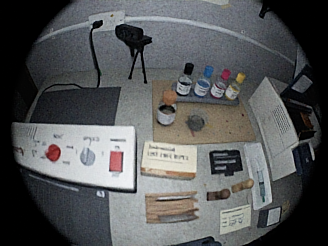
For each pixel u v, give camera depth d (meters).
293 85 0.288
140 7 0.321
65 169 0.211
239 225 0.266
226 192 0.262
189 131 0.406
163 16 0.350
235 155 0.368
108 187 0.224
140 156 0.353
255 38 0.400
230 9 0.314
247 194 0.320
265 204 0.291
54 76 0.476
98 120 0.341
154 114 0.422
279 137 0.340
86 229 0.194
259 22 0.330
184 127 0.411
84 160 0.212
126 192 0.270
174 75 0.534
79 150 0.238
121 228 0.246
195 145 0.388
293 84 0.284
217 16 0.348
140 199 0.295
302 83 0.270
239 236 0.246
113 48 0.447
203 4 0.313
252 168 0.362
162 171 0.296
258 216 0.278
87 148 0.225
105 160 0.238
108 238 0.194
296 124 0.417
